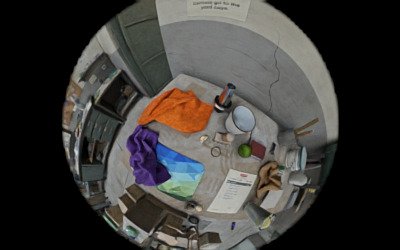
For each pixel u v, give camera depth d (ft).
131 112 3.862
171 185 0.633
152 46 1.918
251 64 0.586
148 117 0.780
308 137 0.512
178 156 0.755
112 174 2.200
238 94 1.123
